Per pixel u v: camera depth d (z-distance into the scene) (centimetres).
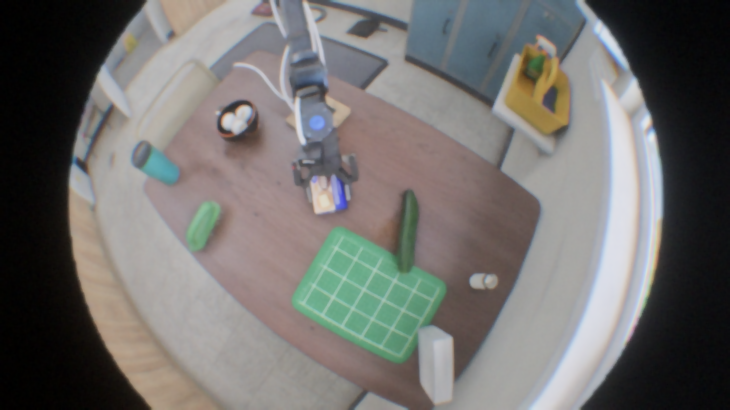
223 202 60.1
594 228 34.7
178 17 171.7
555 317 33.6
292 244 57.4
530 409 17.5
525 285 51.1
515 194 61.4
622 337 15.0
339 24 183.1
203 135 66.2
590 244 34.0
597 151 42.2
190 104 81.6
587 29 52.2
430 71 164.1
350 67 165.2
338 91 69.9
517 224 59.0
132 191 138.8
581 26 60.2
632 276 21.2
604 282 21.9
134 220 132.2
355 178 54.4
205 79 82.9
